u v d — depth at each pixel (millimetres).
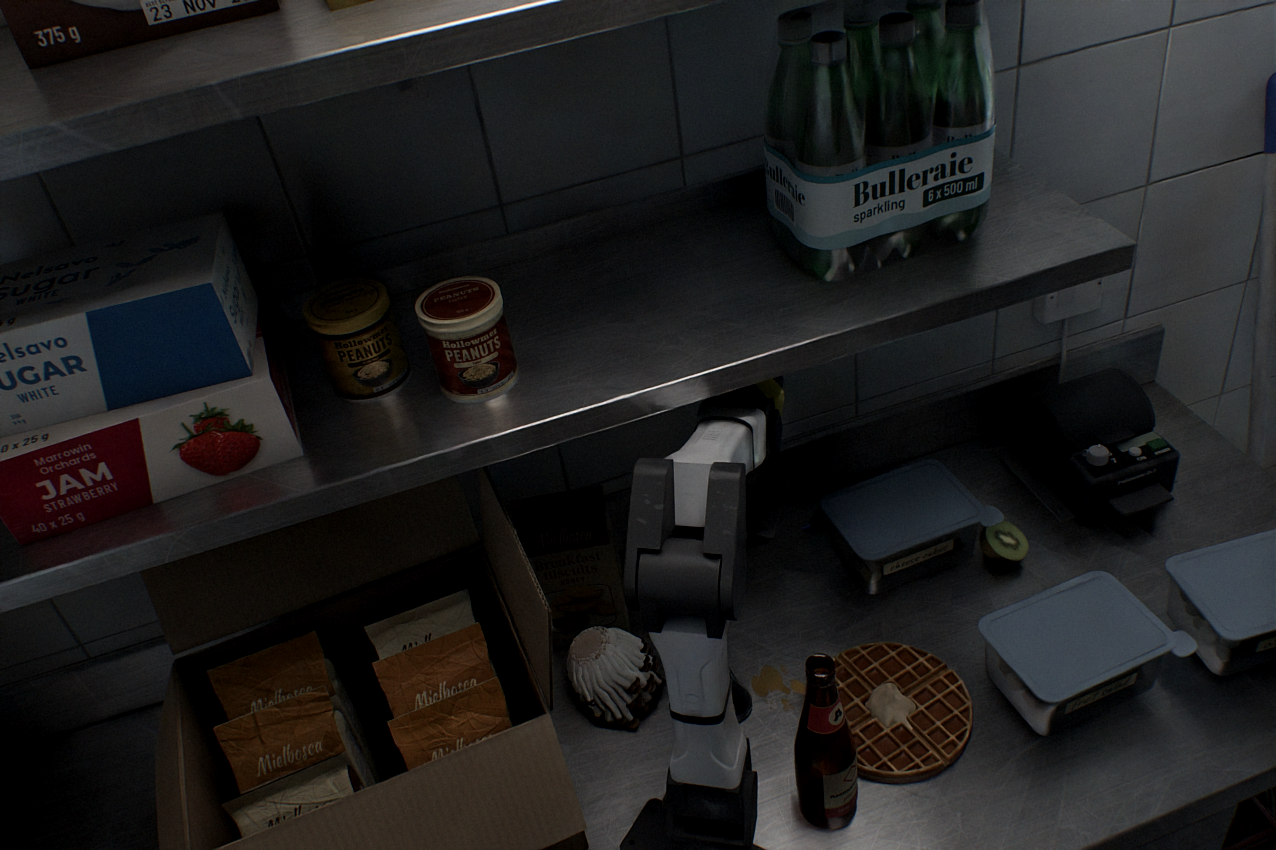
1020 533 1361
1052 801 1110
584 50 1083
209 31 802
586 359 1015
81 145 711
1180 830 1116
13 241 1019
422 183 1109
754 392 1152
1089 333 1524
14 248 1023
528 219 1167
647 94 1129
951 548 1340
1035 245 1064
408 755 1030
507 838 1006
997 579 1346
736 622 1346
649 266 1133
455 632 1099
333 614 1159
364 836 965
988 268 1043
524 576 998
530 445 960
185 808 973
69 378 870
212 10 804
